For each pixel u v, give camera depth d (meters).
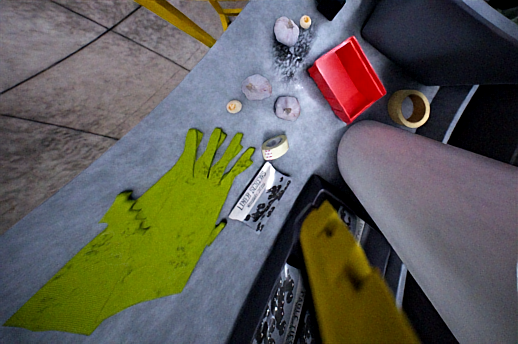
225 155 0.241
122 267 0.220
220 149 0.246
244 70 0.257
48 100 0.869
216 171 0.238
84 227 0.215
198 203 0.233
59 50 0.878
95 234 0.217
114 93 0.909
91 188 0.215
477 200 0.132
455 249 0.129
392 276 0.279
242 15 0.258
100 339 0.223
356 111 0.290
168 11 0.372
